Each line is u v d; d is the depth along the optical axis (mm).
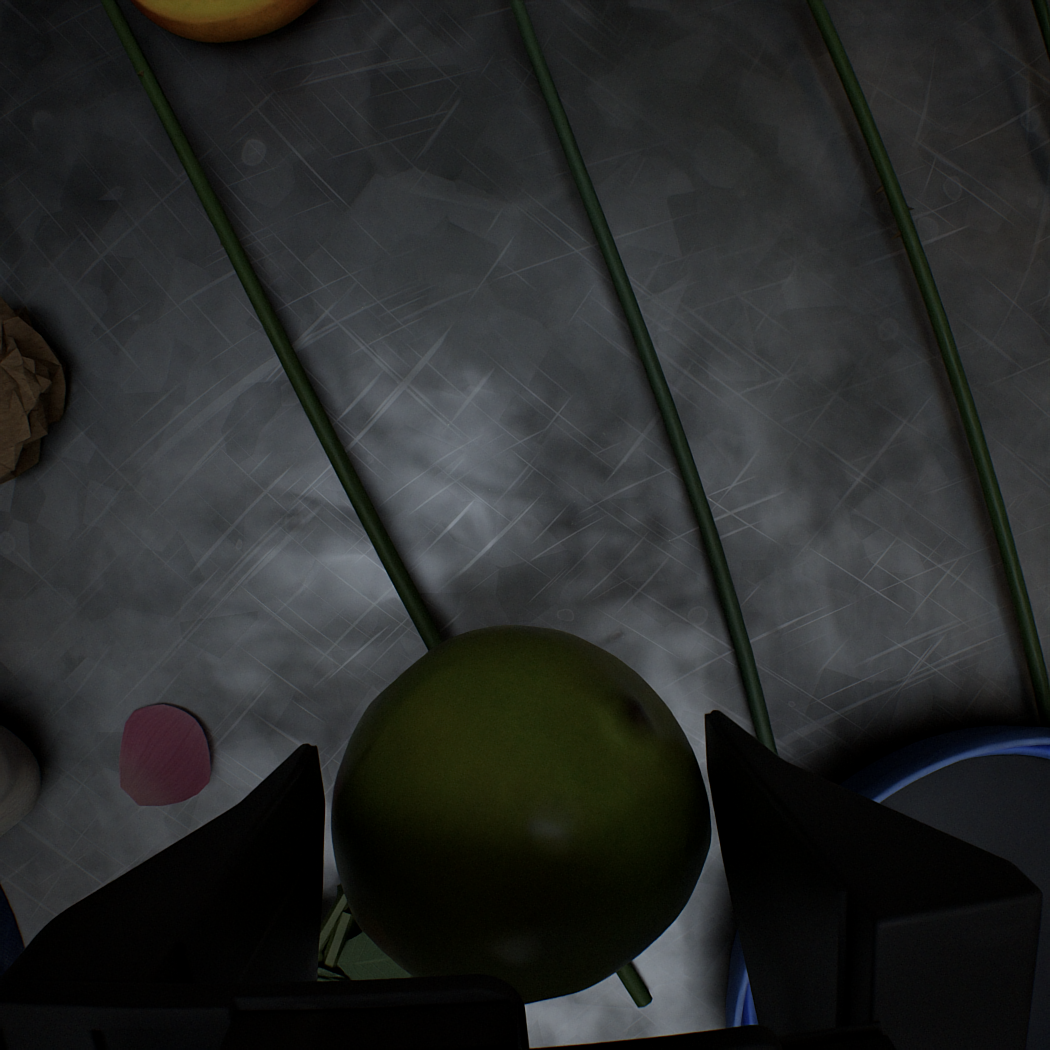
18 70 305
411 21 310
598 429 318
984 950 103
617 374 317
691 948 326
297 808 159
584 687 165
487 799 151
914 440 322
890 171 303
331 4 308
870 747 325
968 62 318
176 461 313
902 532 323
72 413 310
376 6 309
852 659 324
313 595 316
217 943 119
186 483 313
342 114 310
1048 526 325
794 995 130
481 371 315
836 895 111
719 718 173
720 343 318
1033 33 318
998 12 318
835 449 321
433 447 316
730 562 321
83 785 315
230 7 272
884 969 103
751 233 317
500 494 317
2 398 281
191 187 309
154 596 314
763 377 319
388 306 313
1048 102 319
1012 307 322
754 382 319
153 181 309
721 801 167
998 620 326
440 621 318
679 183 316
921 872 111
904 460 322
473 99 312
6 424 285
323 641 317
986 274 321
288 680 317
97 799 316
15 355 281
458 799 152
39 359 293
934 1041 104
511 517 318
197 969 112
